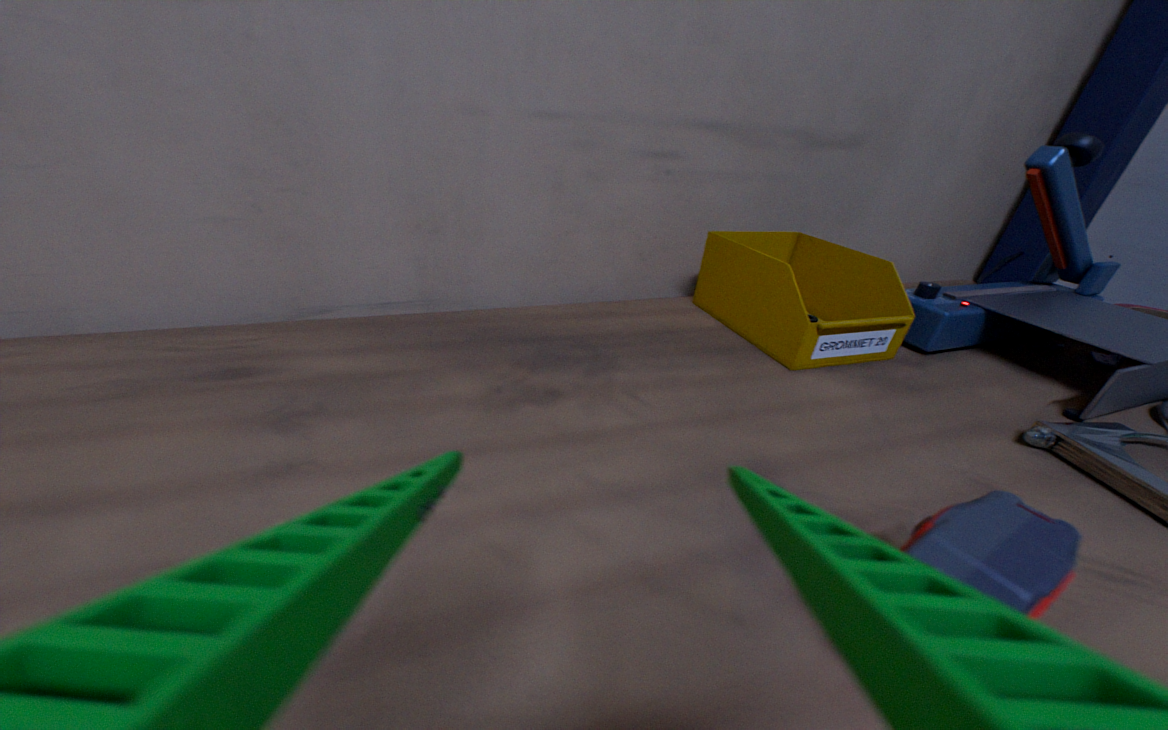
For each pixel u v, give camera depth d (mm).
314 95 425
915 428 395
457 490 291
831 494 314
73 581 220
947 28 618
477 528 265
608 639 214
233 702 53
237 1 378
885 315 520
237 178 437
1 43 346
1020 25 656
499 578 238
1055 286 635
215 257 463
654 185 587
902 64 622
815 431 380
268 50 399
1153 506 315
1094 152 475
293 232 475
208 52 387
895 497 316
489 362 441
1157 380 432
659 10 488
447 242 534
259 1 382
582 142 529
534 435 346
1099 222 966
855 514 299
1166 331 487
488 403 379
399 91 446
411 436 334
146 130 398
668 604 232
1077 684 56
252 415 342
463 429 346
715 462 334
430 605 222
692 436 360
